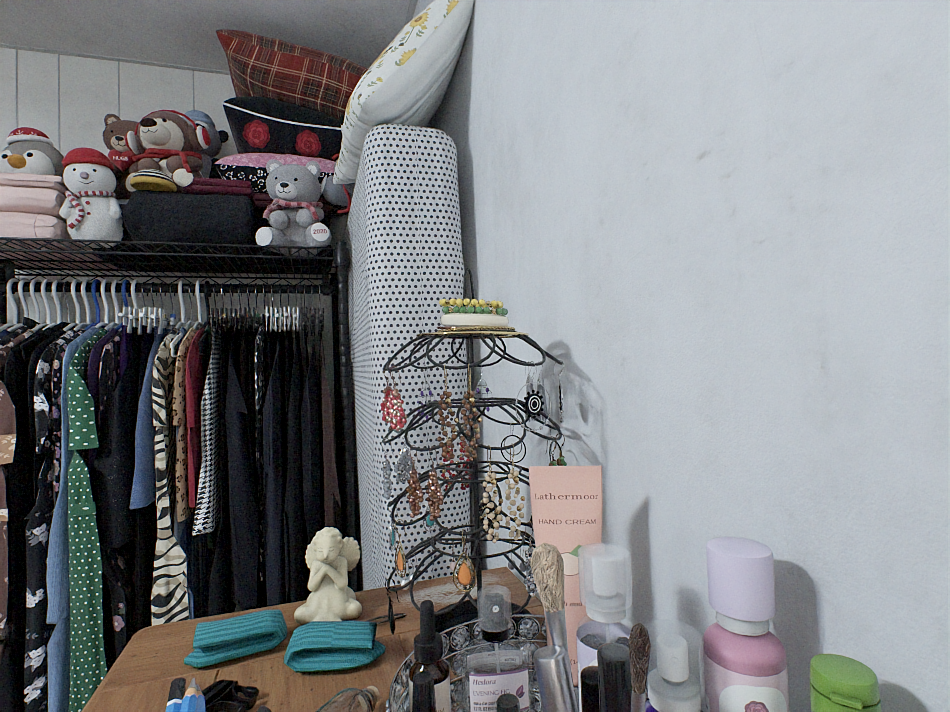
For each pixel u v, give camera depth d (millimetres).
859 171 273
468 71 928
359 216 1008
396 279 835
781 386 323
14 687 992
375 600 663
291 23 1402
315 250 1265
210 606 1094
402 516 832
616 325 497
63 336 1129
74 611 999
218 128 1614
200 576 1307
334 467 1183
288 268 1469
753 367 343
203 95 1604
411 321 842
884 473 265
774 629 332
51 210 1096
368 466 978
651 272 444
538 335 670
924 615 249
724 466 370
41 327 1192
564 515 432
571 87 569
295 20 1390
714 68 368
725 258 364
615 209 493
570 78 570
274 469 1150
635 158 461
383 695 470
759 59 331
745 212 346
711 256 376
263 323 1312
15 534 1026
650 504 454
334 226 1713
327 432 1185
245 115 1334
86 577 1004
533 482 439
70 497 1004
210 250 1206
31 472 1085
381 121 869
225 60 1557
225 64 1577
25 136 1227
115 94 1530
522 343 723
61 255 1209
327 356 1691
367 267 850
